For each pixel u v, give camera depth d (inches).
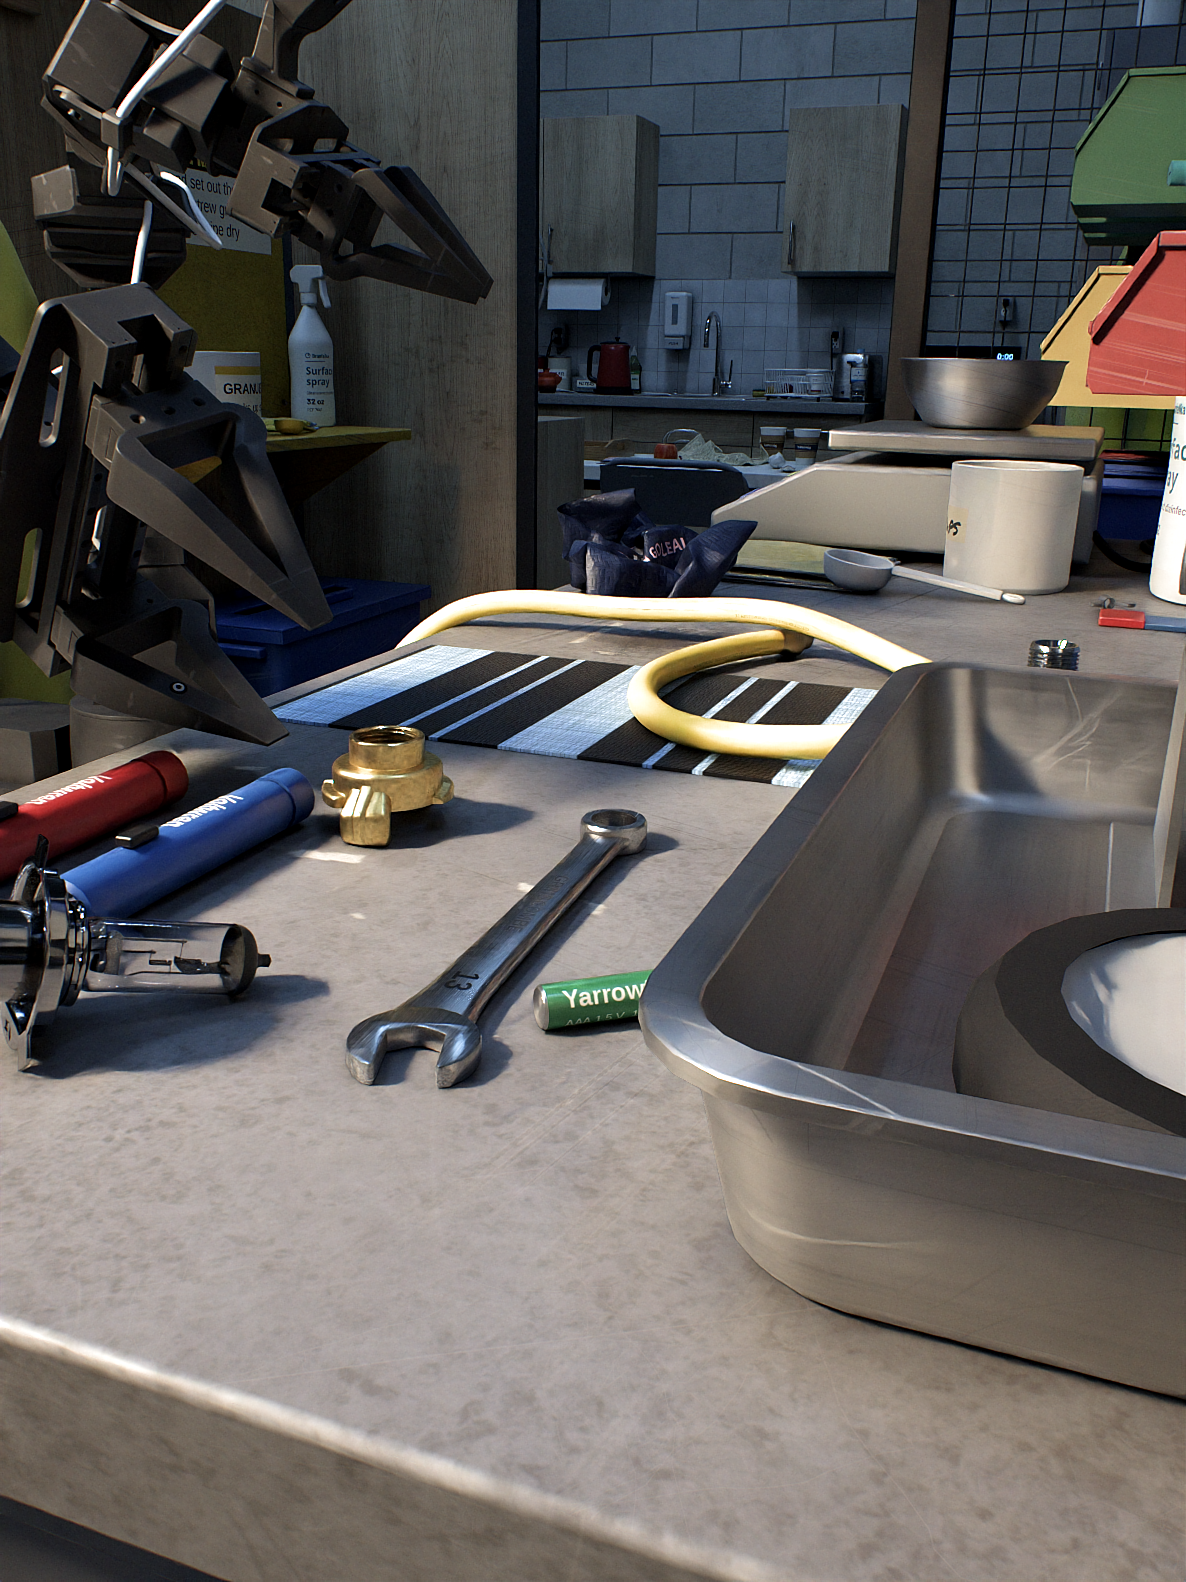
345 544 114.15
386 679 25.39
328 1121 10.82
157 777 17.60
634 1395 8.03
